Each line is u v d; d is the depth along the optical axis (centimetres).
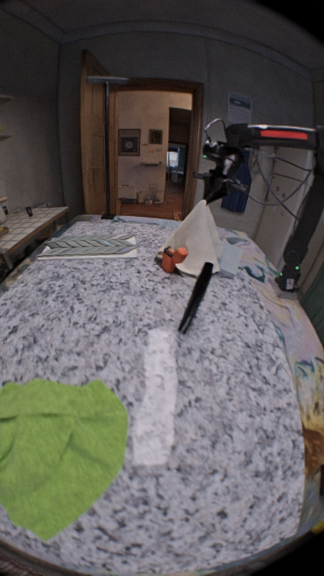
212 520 6.6
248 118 109.3
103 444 16.3
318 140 14.0
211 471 12.9
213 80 89.5
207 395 22.1
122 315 34.8
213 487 10.9
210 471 13.0
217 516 6.9
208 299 38.4
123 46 72.8
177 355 27.9
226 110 111.9
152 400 22.1
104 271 46.2
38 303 36.8
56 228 121.7
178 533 5.9
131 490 12.0
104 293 39.7
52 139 153.1
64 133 158.5
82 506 9.5
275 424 15.8
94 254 50.8
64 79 107.1
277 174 132.8
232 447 15.1
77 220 78.6
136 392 23.1
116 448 16.5
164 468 14.3
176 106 263.7
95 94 83.5
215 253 45.7
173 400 22.0
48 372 24.9
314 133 13.5
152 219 79.5
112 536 6.0
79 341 29.9
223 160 32.1
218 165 35.7
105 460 14.6
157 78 101.6
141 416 20.3
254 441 14.8
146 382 24.4
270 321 32.4
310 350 24.7
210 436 17.1
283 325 31.2
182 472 13.6
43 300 37.6
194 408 20.7
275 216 147.6
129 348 29.1
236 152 33.4
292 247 32.3
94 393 22.4
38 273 45.6
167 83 104.8
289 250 33.2
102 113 106.3
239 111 107.3
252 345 28.2
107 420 18.8
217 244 44.5
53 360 26.6
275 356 25.5
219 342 29.4
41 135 133.0
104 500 10.7
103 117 109.6
